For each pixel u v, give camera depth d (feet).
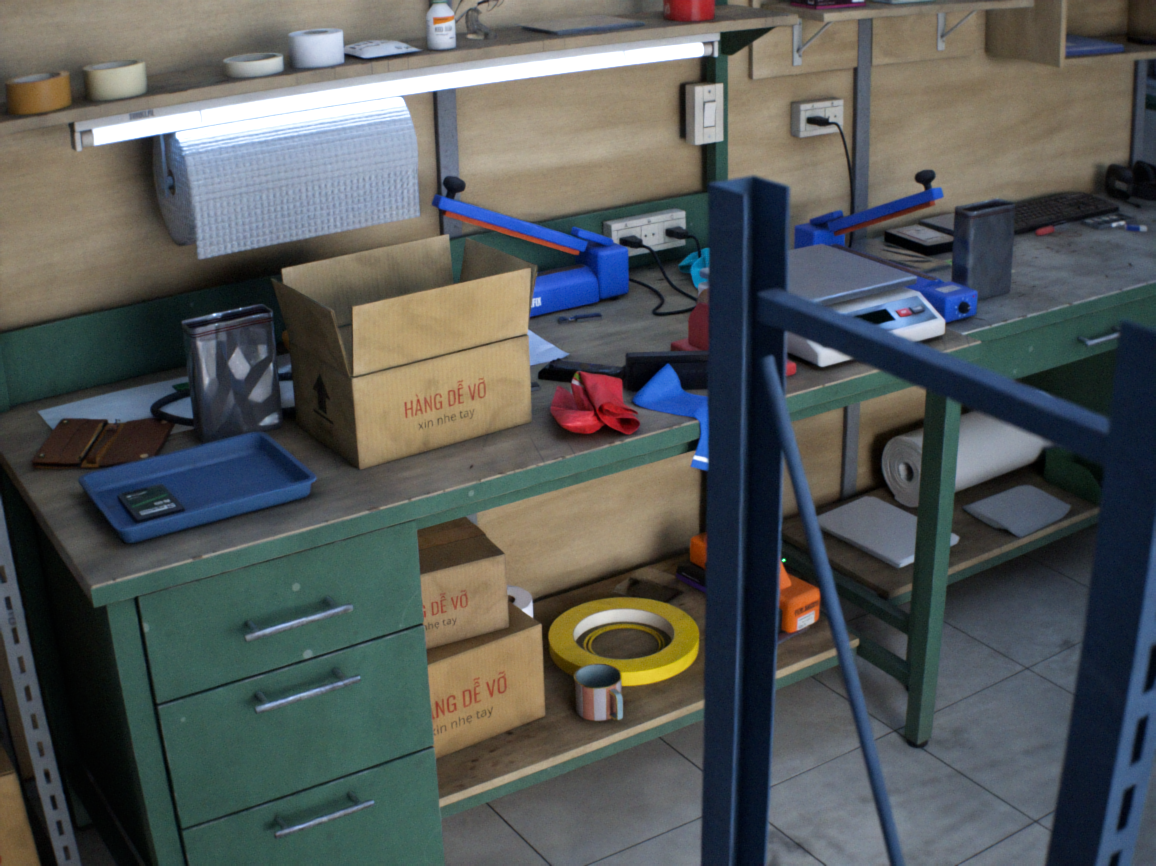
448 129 9.323
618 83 9.941
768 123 10.713
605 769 9.798
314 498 7.070
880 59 11.027
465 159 9.513
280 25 8.576
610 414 7.654
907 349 3.107
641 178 10.275
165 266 8.662
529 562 10.769
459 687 8.898
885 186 11.508
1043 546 12.459
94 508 7.013
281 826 7.150
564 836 9.149
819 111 10.785
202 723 6.839
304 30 8.142
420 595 7.282
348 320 7.884
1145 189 12.277
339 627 7.088
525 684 9.193
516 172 9.740
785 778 9.632
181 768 6.849
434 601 8.775
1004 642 11.065
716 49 9.321
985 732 9.991
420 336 7.299
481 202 9.672
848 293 8.685
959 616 11.455
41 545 8.400
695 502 11.440
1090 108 12.558
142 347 8.599
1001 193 12.244
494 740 9.137
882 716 10.244
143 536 6.663
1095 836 2.852
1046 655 10.861
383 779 7.502
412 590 7.248
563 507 10.781
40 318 8.338
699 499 11.452
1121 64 12.625
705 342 8.527
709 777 4.059
